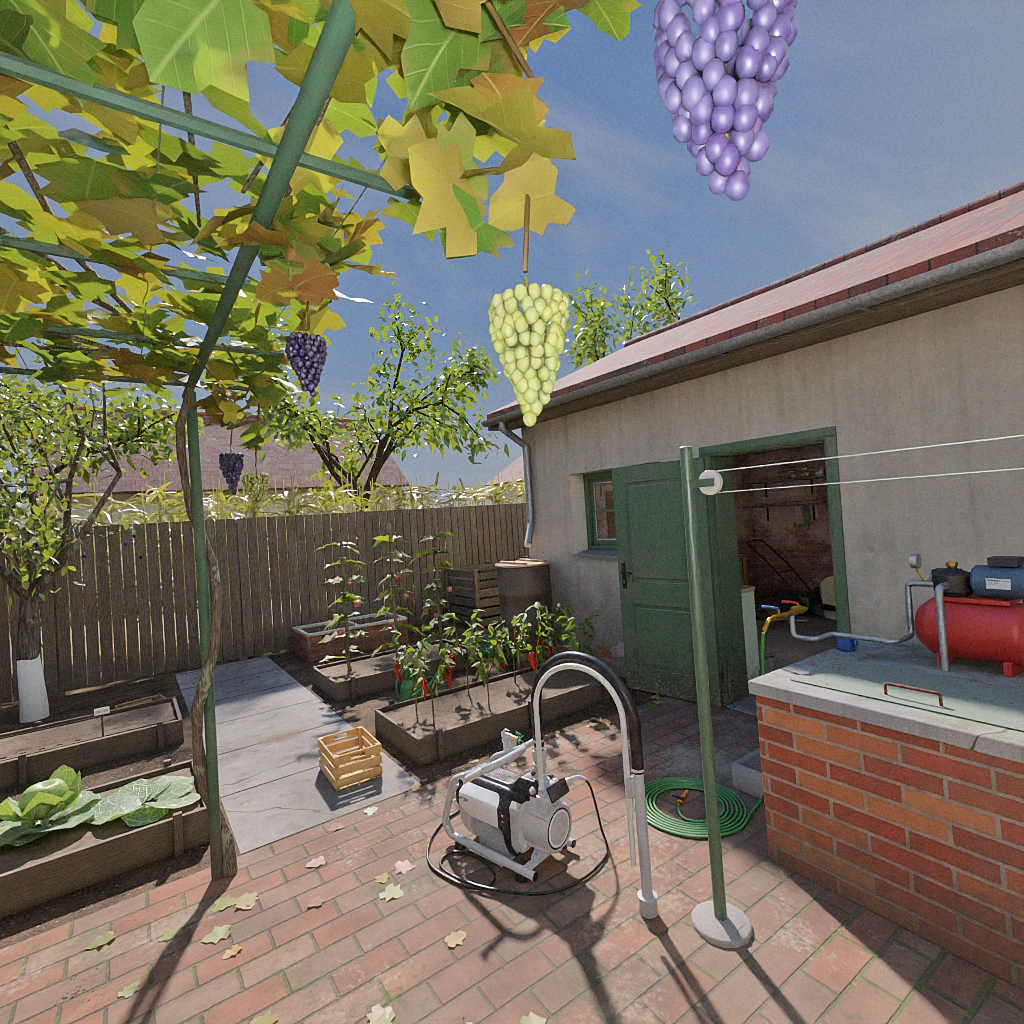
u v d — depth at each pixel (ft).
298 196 4.504
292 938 7.362
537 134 1.917
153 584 21.403
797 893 7.573
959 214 15.590
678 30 1.273
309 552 24.724
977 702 6.970
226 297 5.396
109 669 20.548
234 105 3.385
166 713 15.356
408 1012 6.158
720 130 1.281
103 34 3.299
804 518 25.920
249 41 2.738
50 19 2.775
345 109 3.569
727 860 8.316
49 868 8.583
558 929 7.175
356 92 3.304
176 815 9.417
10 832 9.430
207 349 6.848
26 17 2.758
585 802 10.148
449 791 9.099
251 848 9.466
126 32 2.817
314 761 12.706
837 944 6.716
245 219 4.440
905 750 6.760
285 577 24.106
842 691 7.618
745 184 1.299
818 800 7.643
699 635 7.040
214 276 5.355
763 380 13.118
